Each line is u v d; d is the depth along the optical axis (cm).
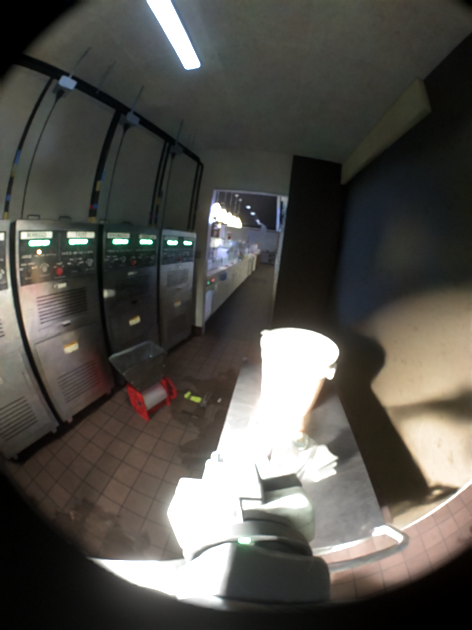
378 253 141.5
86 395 85.9
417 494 35.6
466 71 24.9
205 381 177.1
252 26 50.0
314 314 264.8
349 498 26.5
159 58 65.2
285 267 255.9
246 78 99.8
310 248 251.6
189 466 82.1
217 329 303.9
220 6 32.3
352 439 48.2
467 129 43.3
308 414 61.1
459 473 24.5
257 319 373.5
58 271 71.1
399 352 96.9
